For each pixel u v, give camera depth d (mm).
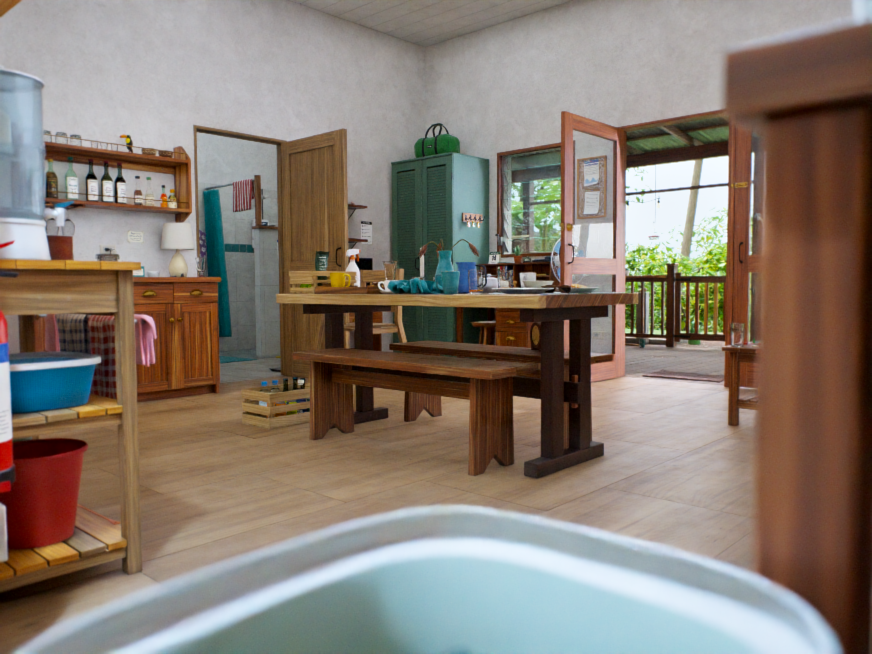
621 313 6038
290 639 283
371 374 3552
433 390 3276
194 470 3101
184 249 5466
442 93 7301
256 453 3409
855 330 254
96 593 1861
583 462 3196
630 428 3941
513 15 6574
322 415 3724
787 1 5069
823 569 265
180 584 258
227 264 8763
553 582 307
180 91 5497
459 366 3017
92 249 5060
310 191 5948
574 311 3090
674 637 271
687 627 268
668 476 2955
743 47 268
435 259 6738
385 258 7131
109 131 5117
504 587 320
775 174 269
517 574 318
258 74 5995
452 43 7180
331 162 5747
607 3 6011
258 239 7808
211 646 258
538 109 6525
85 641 232
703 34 5481
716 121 8196
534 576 313
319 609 295
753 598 261
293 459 3286
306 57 6346
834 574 262
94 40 5020
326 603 298
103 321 2169
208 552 2144
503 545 331
